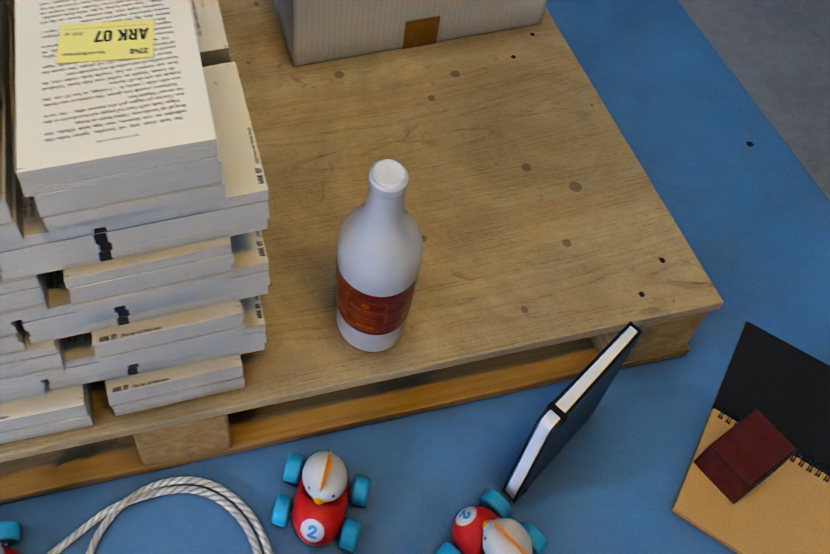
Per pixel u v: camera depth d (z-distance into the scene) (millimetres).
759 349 1089
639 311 990
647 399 1055
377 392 1056
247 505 995
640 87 1375
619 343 892
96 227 691
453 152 1145
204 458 1024
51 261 722
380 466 1017
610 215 1073
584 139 1151
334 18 1200
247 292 827
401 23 1233
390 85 1225
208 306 830
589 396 892
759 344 1093
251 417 1043
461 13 1242
